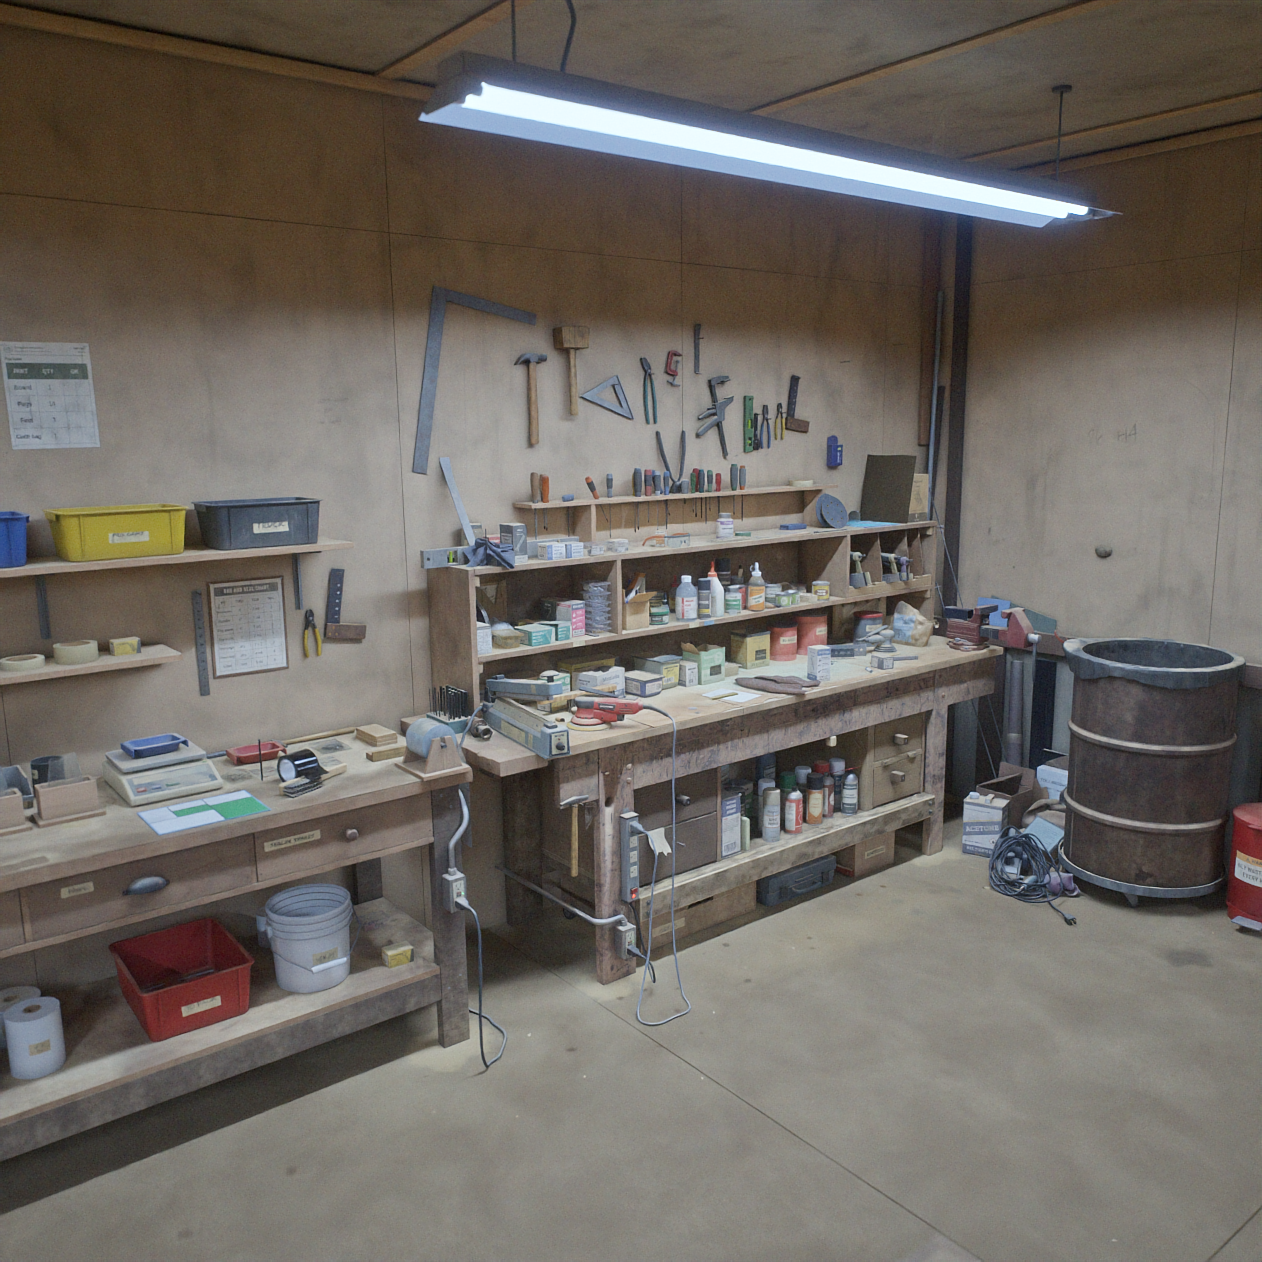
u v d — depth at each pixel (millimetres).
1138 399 4508
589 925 4115
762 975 3726
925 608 5055
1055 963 3781
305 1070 3210
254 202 3230
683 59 3291
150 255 3078
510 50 3192
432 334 3631
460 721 3557
